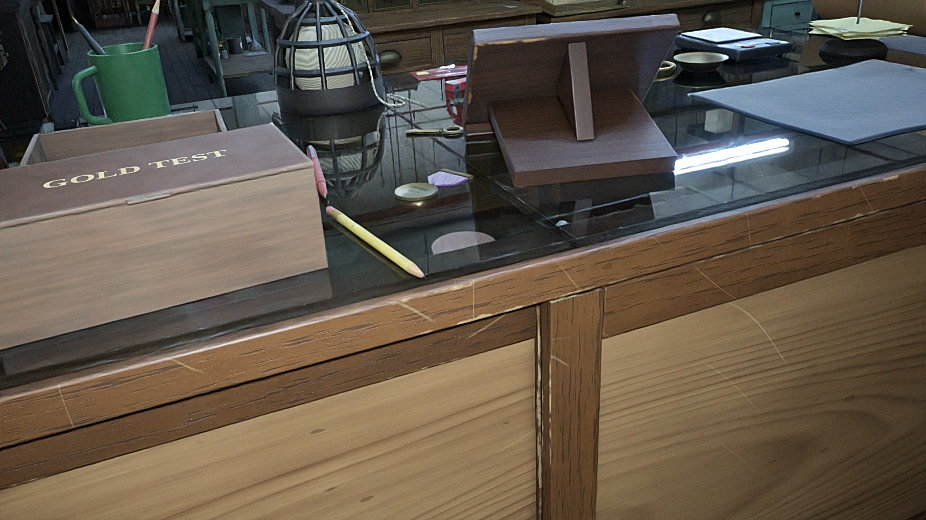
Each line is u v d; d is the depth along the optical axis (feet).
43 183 1.524
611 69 2.237
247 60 17.313
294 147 1.652
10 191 1.491
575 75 2.096
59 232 1.387
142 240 1.459
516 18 8.838
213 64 17.104
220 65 15.855
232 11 18.256
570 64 2.094
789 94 2.725
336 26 2.836
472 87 2.220
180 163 1.593
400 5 8.899
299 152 1.617
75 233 1.400
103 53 2.661
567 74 2.129
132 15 31.160
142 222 1.446
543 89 2.284
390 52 8.357
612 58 2.185
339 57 2.813
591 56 2.161
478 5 9.214
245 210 1.528
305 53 2.801
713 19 9.792
